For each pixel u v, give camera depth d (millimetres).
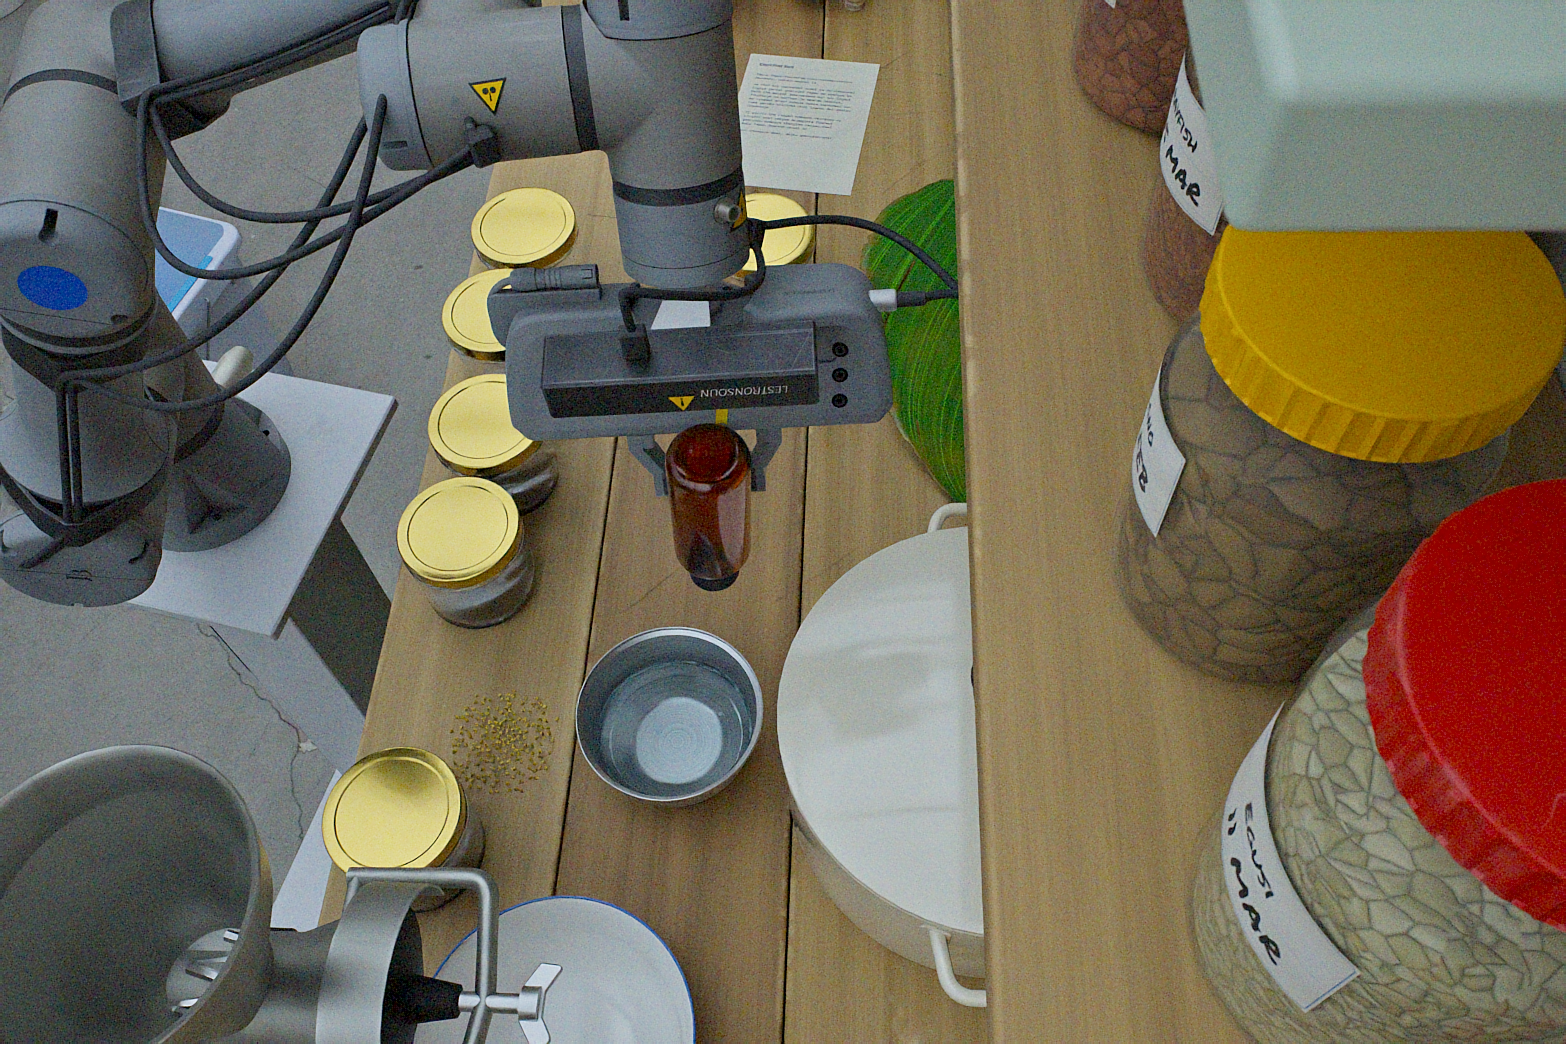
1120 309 506
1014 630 434
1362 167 138
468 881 670
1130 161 550
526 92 549
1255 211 145
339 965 599
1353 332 313
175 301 1857
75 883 583
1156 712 415
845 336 638
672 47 544
